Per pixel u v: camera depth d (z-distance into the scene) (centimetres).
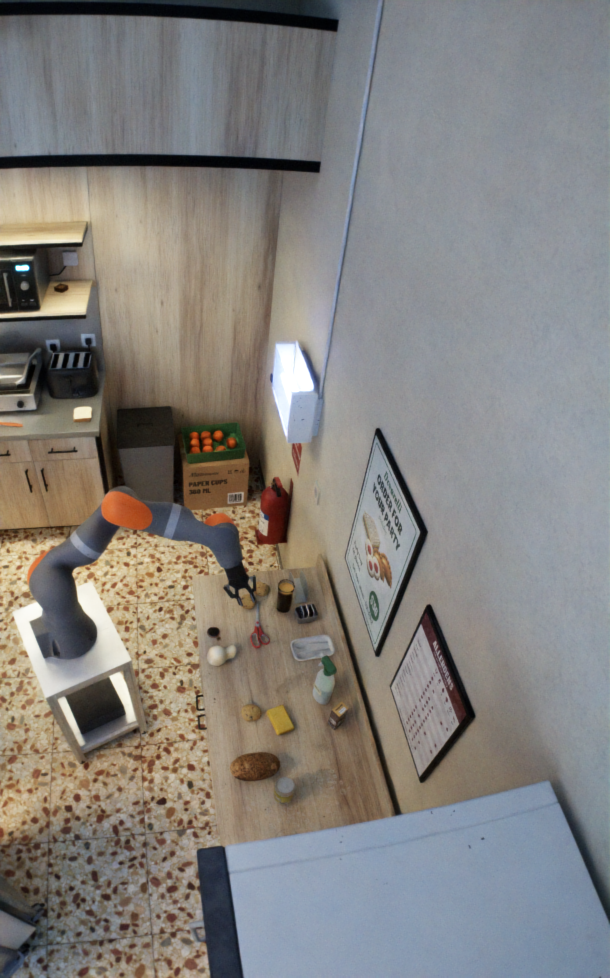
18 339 334.0
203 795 267.2
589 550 90.1
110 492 208.8
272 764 186.7
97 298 327.8
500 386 113.7
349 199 191.9
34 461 326.1
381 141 163.0
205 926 75.6
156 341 357.2
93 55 184.0
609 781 84.9
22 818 246.3
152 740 284.4
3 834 239.5
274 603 244.8
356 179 187.7
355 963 73.7
